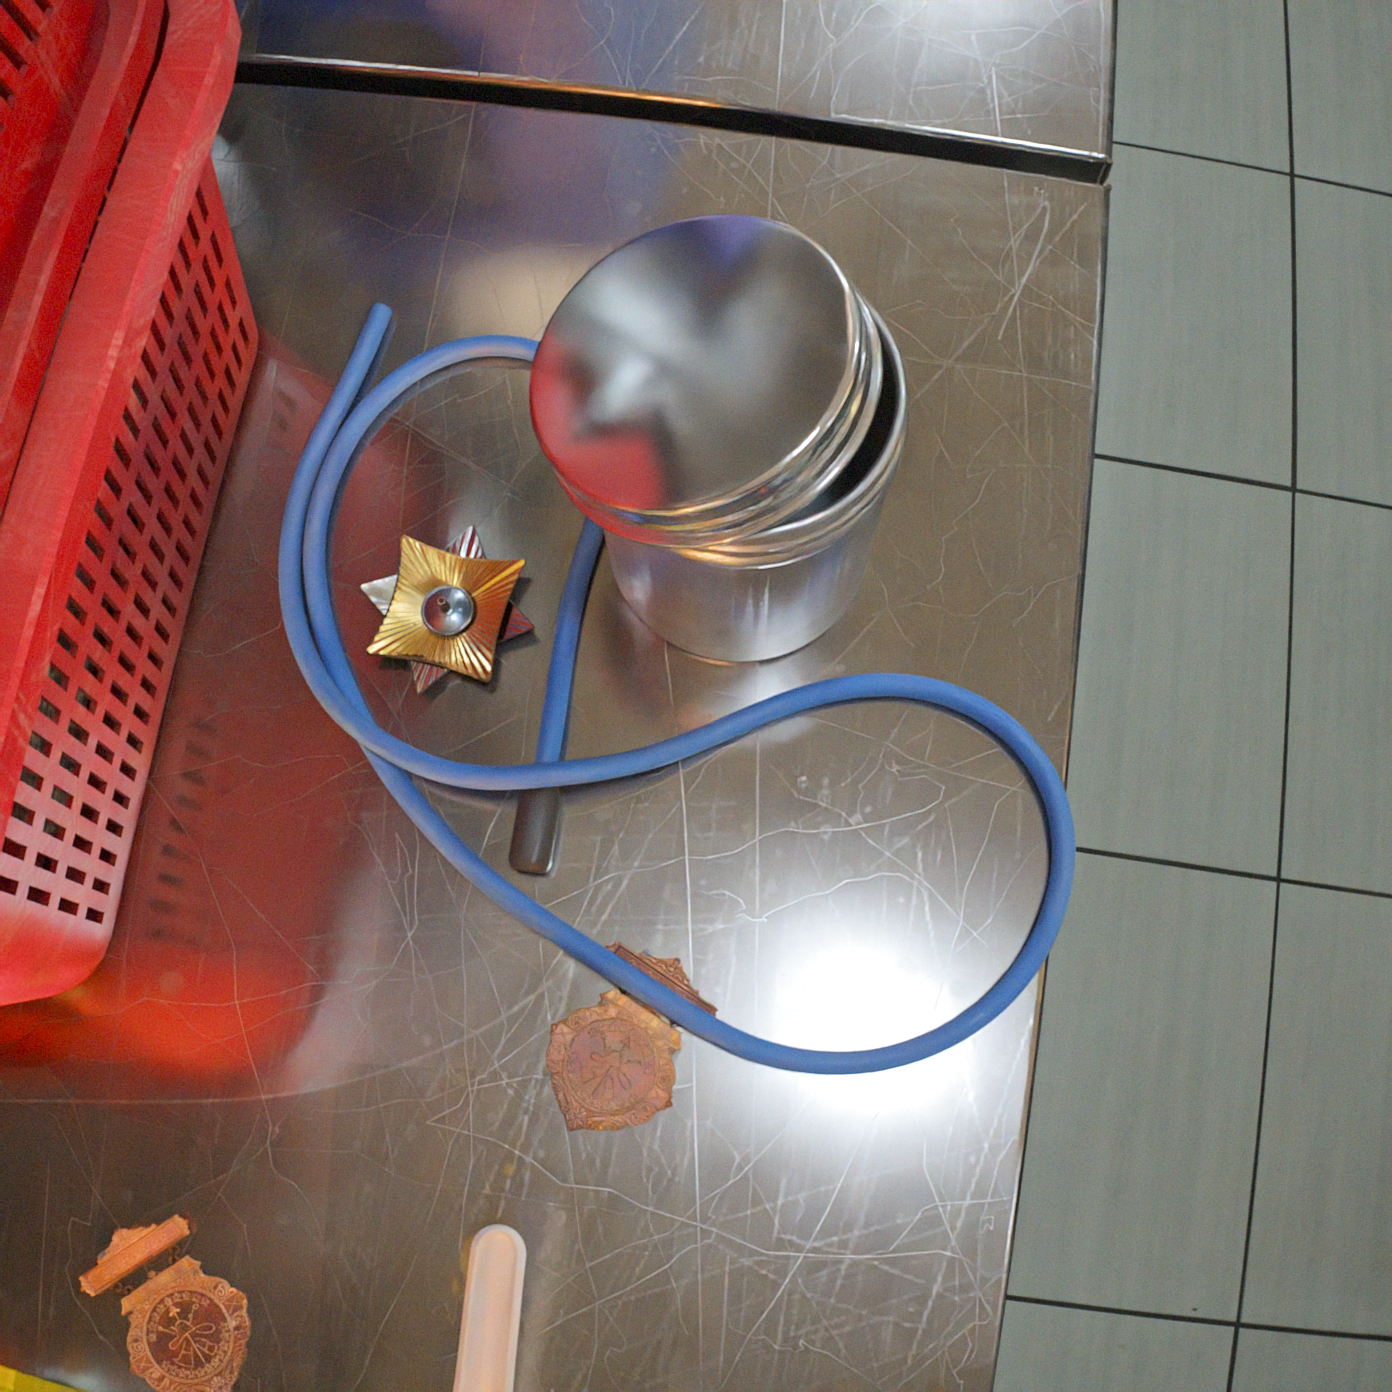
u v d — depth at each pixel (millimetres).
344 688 405
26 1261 364
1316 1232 1093
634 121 473
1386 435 1310
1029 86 475
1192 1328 1074
